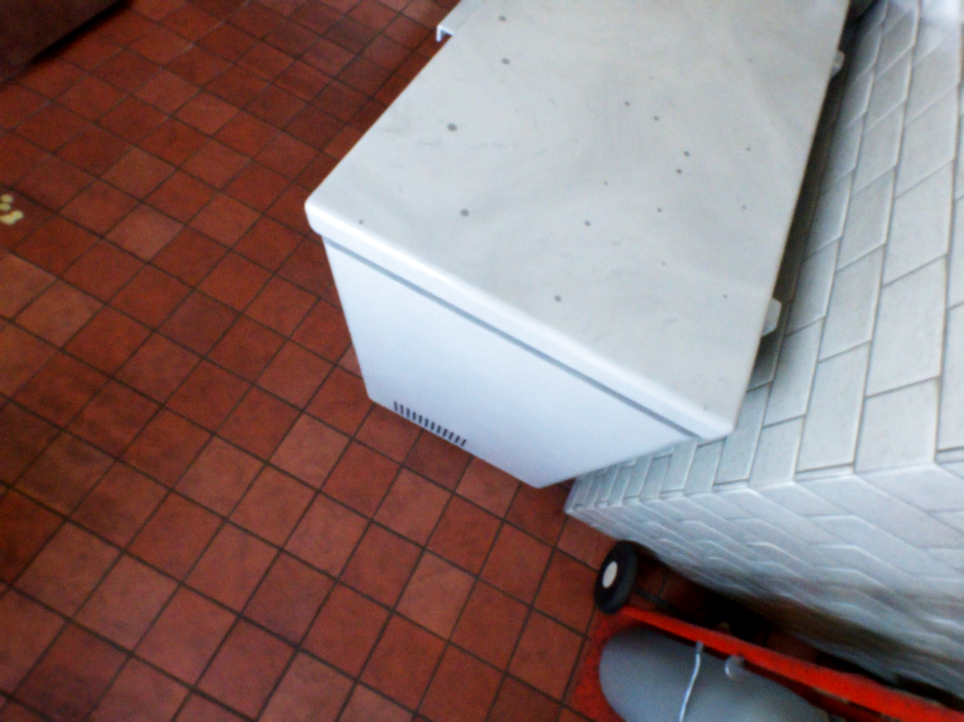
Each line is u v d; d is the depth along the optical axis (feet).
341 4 6.158
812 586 2.677
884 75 2.628
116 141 4.855
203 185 4.845
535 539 4.133
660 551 3.792
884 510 1.575
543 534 4.161
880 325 1.689
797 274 2.437
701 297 1.899
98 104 4.978
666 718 2.806
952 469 1.232
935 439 1.287
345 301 2.392
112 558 3.557
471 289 1.738
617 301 1.822
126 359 4.096
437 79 2.089
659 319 1.825
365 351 2.986
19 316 4.073
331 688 3.497
